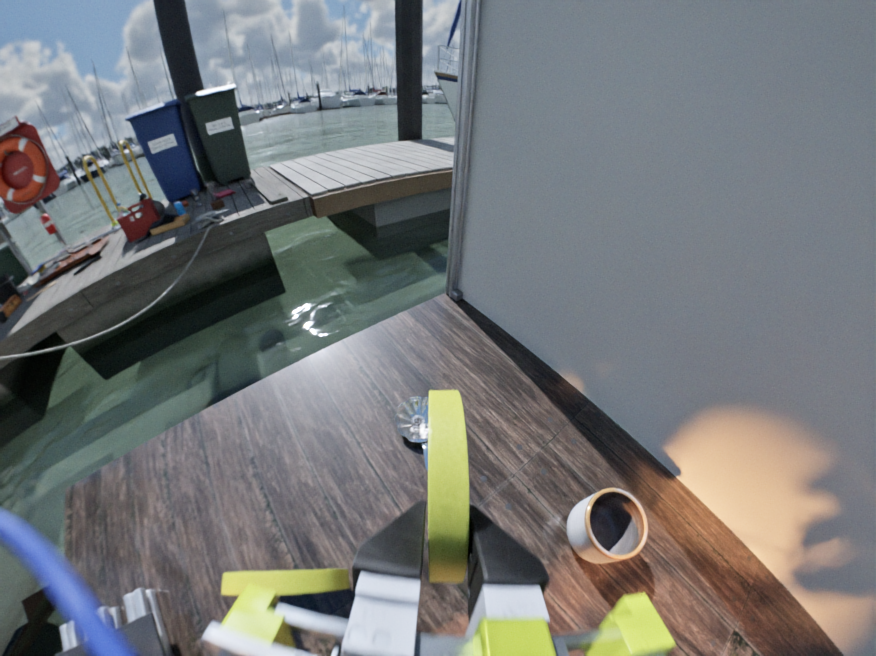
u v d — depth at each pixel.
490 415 0.427
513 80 0.282
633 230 0.273
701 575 0.249
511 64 0.270
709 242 0.211
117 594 0.211
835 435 0.145
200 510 0.310
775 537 0.217
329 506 0.332
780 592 0.199
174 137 1.824
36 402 1.383
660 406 0.335
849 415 0.130
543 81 0.256
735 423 0.248
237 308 2.261
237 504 0.322
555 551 0.296
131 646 0.158
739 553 0.255
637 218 0.263
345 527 0.316
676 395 0.309
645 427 0.368
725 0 0.080
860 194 0.079
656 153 0.211
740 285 0.201
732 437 0.255
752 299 0.195
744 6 0.073
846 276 0.111
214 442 0.379
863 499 0.115
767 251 0.167
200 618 0.222
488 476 0.364
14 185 1.128
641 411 0.365
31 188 1.251
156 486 0.321
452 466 0.128
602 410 0.429
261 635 0.068
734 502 0.269
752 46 0.090
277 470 0.359
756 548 0.244
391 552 0.099
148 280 1.625
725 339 0.233
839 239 0.107
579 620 0.240
